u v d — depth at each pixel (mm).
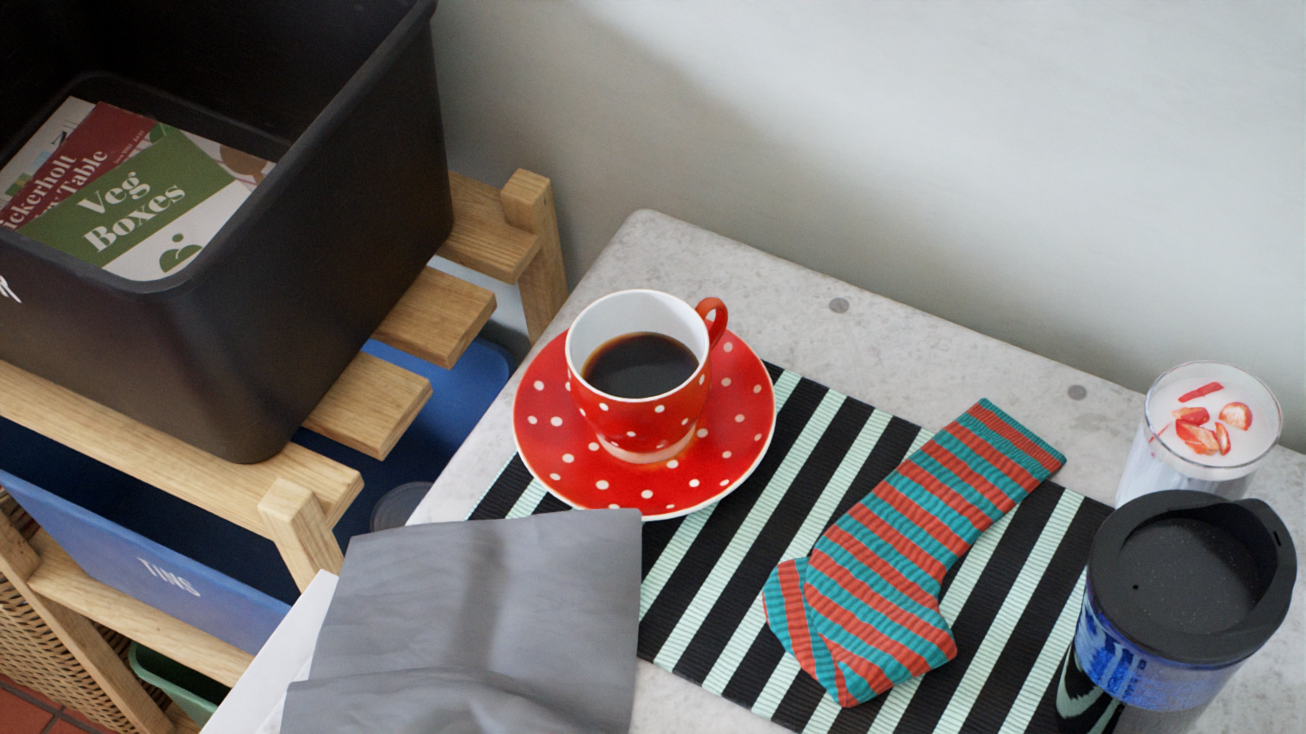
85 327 899
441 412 1360
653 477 864
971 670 816
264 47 1042
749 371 887
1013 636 825
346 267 962
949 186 914
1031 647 822
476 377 1288
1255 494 867
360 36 988
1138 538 672
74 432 1003
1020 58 814
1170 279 892
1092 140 836
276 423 969
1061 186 873
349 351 1013
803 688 813
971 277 969
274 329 918
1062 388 903
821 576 835
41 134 1121
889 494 862
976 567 845
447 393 1330
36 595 1398
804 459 880
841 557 841
